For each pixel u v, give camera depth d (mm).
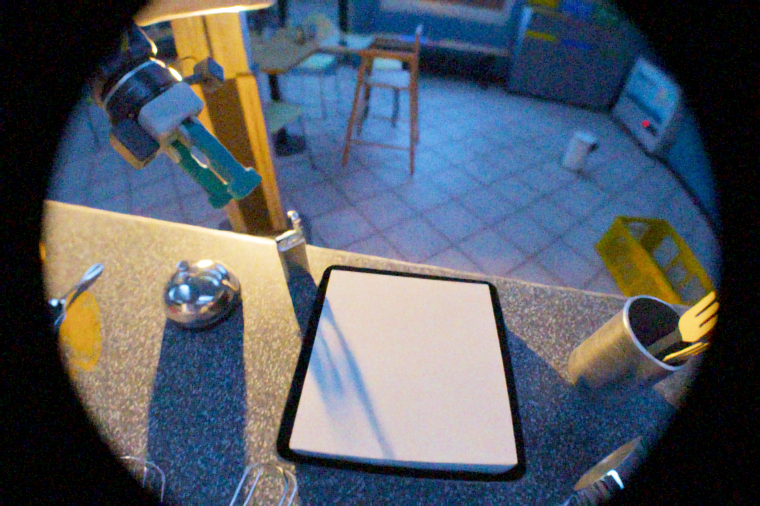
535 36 3001
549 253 1649
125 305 310
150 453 214
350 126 1942
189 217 1668
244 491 207
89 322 289
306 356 270
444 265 1538
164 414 239
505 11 3294
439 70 3888
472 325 276
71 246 362
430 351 256
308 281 354
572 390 279
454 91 3429
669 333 239
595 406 268
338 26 3675
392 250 1588
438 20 3454
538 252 1651
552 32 2932
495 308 309
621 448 219
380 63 2375
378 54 1612
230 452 226
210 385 263
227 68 788
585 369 266
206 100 835
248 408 252
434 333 268
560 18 2808
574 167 2309
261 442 234
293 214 294
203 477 210
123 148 208
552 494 214
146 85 198
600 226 1856
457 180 2096
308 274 361
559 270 1564
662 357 242
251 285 344
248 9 3300
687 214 2073
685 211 2099
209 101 839
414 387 234
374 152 2293
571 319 338
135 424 229
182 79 251
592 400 266
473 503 212
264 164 1033
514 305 348
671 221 1977
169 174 1955
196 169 278
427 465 208
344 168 2110
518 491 218
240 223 1205
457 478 218
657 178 2423
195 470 212
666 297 1200
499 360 253
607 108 3664
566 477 224
